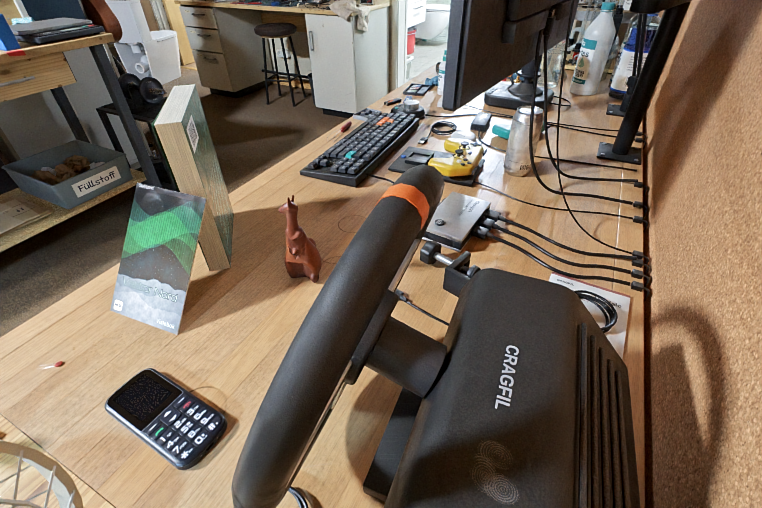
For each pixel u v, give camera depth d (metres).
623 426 0.299
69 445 0.394
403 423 0.387
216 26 3.169
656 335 0.491
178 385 0.433
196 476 0.370
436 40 5.495
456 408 0.256
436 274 0.588
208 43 3.305
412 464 0.238
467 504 0.213
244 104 3.457
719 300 0.359
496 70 0.534
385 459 0.361
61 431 0.405
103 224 2.011
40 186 1.711
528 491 0.217
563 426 0.248
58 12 1.928
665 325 0.471
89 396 0.436
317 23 2.752
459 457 0.232
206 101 3.533
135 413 0.409
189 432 0.390
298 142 2.796
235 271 0.598
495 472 0.225
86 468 0.376
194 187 0.513
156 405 0.415
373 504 0.350
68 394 0.438
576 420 0.258
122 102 1.722
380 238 0.191
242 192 0.785
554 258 0.609
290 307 0.538
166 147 0.474
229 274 0.593
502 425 0.247
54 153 1.951
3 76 1.342
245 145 2.766
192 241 0.500
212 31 3.215
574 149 0.926
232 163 2.545
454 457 0.232
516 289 0.342
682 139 0.656
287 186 0.802
